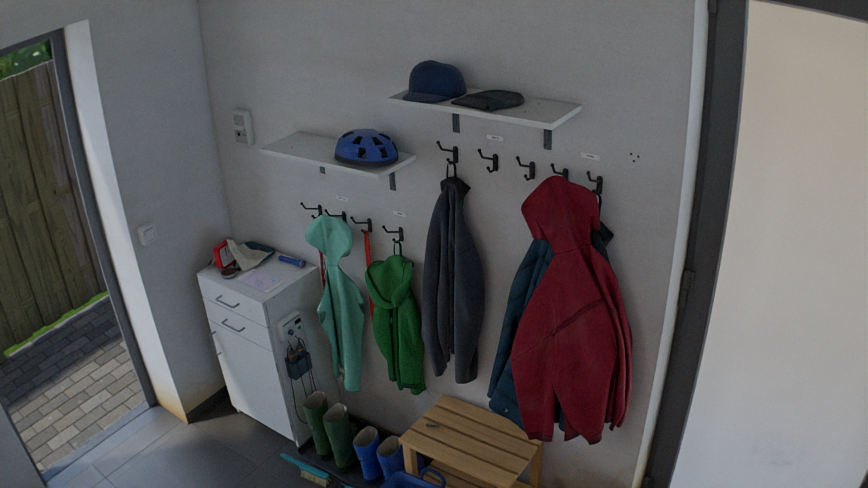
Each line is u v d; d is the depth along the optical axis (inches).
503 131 87.76
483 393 110.93
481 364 108.26
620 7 71.62
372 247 111.09
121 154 106.38
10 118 139.84
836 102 68.41
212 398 137.94
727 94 75.81
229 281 117.38
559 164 85.12
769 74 72.16
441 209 95.95
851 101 67.18
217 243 130.75
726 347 90.73
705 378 94.83
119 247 116.81
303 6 97.73
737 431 95.02
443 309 101.57
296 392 123.52
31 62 237.78
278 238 124.88
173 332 125.32
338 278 111.89
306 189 114.49
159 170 114.41
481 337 105.70
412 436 105.97
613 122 78.42
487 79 85.72
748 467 96.30
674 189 77.44
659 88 73.25
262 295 112.98
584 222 81.87
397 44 91.20
